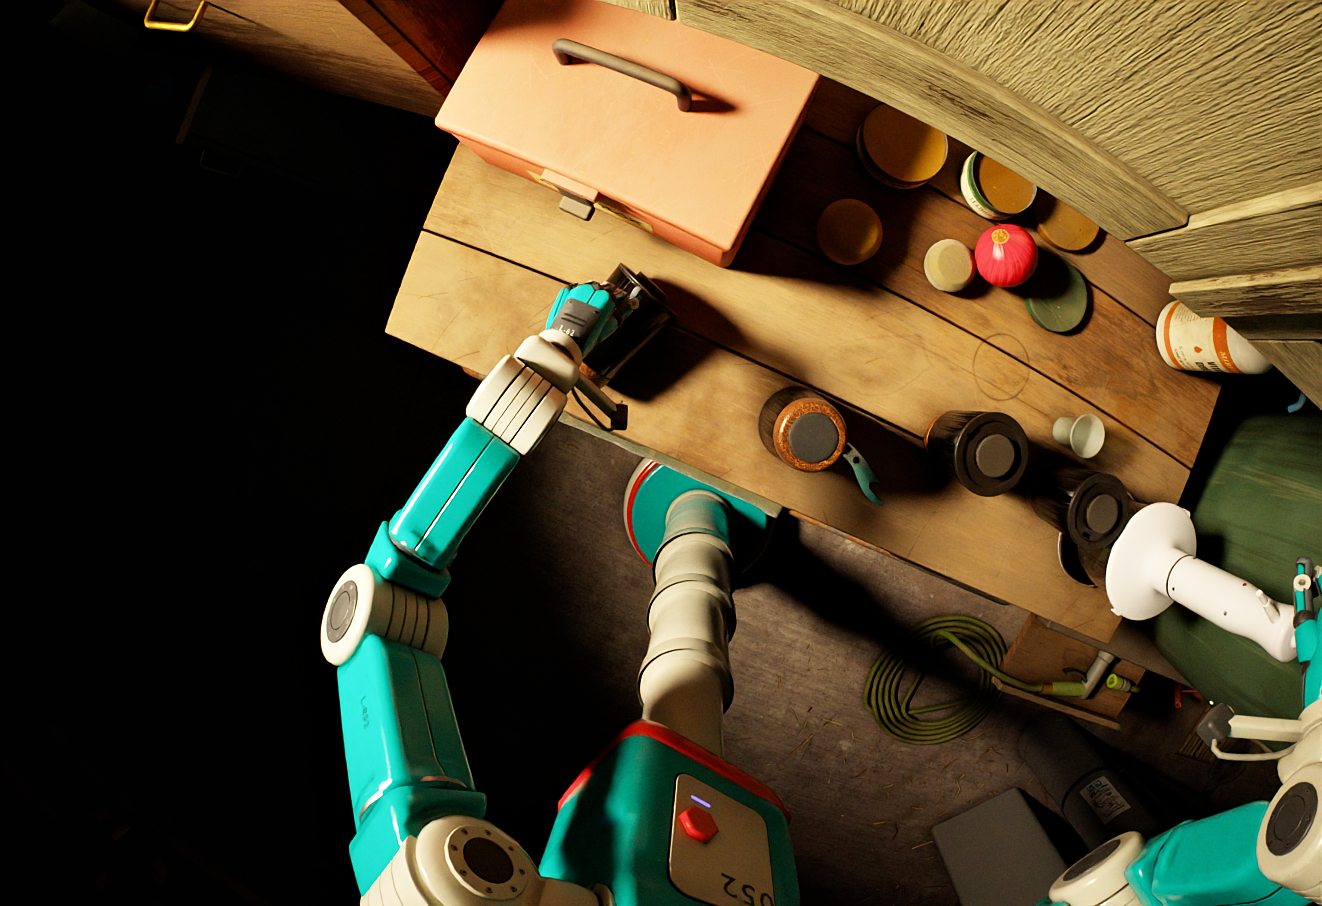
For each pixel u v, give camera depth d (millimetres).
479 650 1709
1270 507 519
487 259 663
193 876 1078
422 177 1273
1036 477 615
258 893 1144
